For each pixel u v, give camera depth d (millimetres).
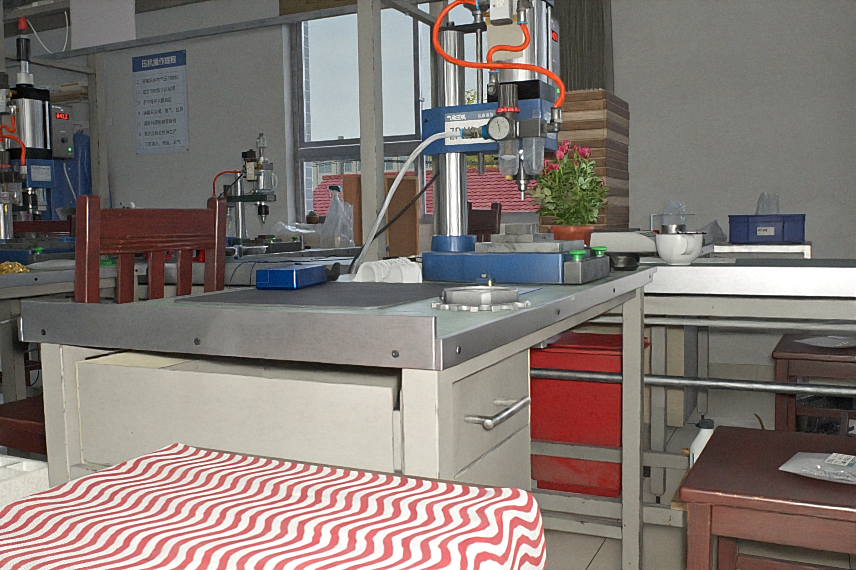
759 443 1470
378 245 2113
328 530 645
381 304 1086
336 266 1541
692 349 3180
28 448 1774
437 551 591
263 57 5295
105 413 1039
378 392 863
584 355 2486
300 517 674
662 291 1855
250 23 2508
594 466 2512
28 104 2428
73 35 2851
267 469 809
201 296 1260
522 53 1447
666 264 1935
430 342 788
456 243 1541
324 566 576
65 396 1045
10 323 2645
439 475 819
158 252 1800
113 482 771
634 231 2472
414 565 570
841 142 3899
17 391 2666
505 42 1458
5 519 672
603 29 4232
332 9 2380
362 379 1307
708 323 1818
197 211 1880
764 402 3742
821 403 3020
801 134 3972
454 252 1497
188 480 777
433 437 817
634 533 1810
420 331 791
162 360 1197
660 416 2340
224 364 1298
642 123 4299
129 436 1024
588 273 1417
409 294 1226
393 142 5038
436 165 2501
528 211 4735
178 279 1866
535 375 2196
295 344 855
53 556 598
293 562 584
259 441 936
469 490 735
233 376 945
